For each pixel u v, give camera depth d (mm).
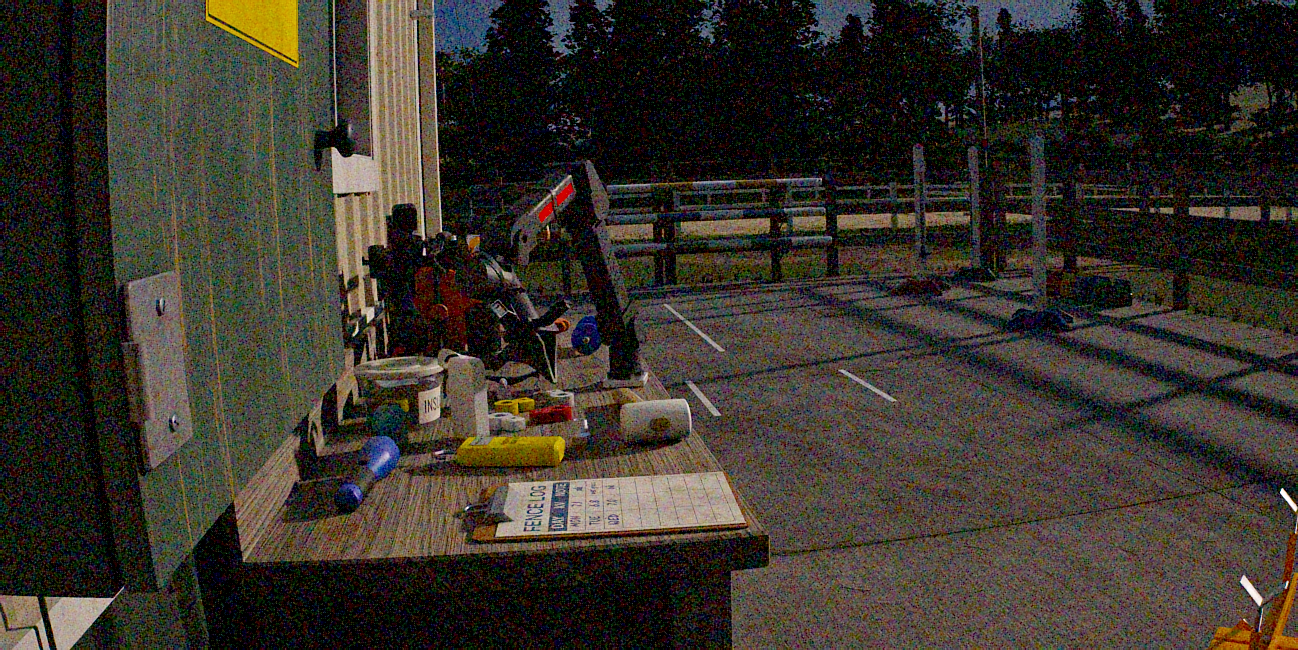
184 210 448
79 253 356
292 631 1132
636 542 1146
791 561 3389
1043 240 7938
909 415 5335
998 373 6288
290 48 684
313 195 769
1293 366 5908
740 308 9926
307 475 1447
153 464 377
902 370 6546
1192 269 8362
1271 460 3999
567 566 1135
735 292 11279
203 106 479
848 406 5619
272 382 610
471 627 1233
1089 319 8322
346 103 2596
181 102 442
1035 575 3089
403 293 2174
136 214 383
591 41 49795
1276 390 5290
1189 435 4534
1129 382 5793
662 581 1258
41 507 363
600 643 1258
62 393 359
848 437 4961
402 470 1467
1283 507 3403
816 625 2872
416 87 3861
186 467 431
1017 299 9794
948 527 3607
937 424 5110
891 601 3000
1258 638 1273
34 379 357
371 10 2600
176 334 418
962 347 7275
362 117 2607
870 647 2702
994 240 12526
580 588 1245
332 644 1212
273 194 634
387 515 1260
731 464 4601
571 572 1136
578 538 1161
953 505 3846
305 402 704
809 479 4311
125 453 368
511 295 1608
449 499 1324
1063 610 2803
